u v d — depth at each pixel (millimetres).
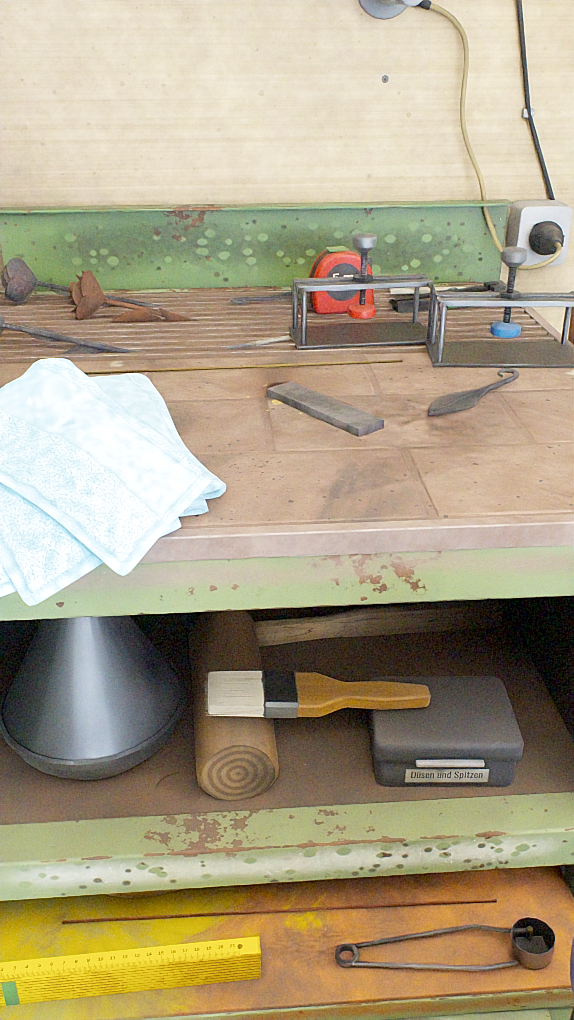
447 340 975
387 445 739
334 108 1102
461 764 799
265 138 1113
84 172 1116
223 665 873
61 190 1124
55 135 1094
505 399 827
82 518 575
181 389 850
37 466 588
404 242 1157
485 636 1026
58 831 784
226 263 1153
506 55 1089
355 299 1053
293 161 1128
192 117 1095
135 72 1068
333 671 972
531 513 640
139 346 958
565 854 799
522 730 892
